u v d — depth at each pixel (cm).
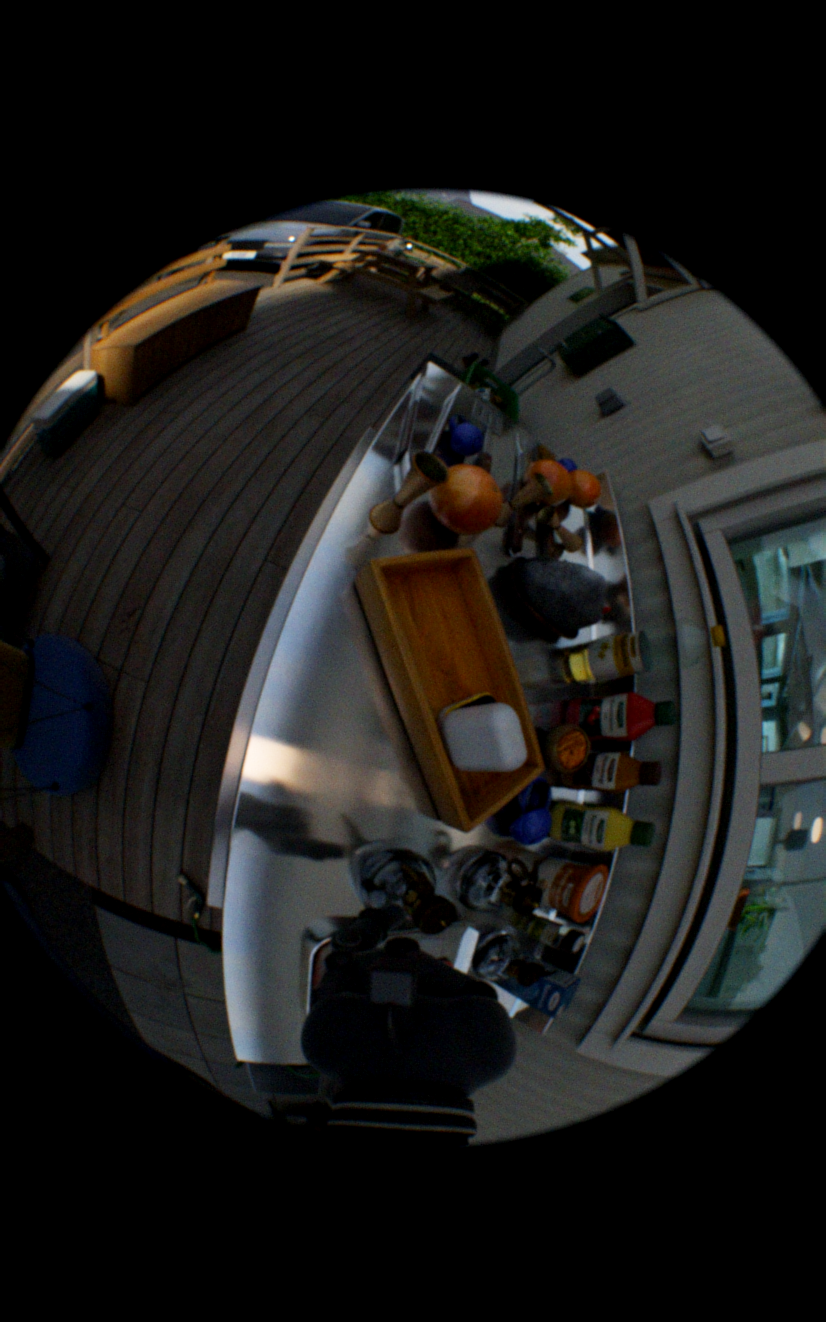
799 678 196.9
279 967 21.7
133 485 76.7
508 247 150.0
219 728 93.9
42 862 31.2
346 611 33.7
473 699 37.8
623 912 38.9
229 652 99.4
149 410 75.1
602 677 50.0
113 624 73.9
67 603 60.5
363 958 13.4
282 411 118.1
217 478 99.8
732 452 37.0
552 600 44.0
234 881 22.5
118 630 75.1
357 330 155.8
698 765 37.3
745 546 42.6
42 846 34.5
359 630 34.2
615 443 75.2
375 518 36.5
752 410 26.7
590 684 58.8
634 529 63.7
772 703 339.3
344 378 141.9
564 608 44.4
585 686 57.6
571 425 97.5
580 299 115.5
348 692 32.5
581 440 90.9
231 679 98.7
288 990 21.0
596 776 43.5
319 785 29.3
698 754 38.0
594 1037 22.0
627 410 70.6
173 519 89.0
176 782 81.4
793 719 223.5
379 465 38.9
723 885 25.5
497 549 49.0
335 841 29.0
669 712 36.3
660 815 42.0
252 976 19.5
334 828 29.3
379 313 177.5
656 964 25.2
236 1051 11.8
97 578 69.4
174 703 86.2
